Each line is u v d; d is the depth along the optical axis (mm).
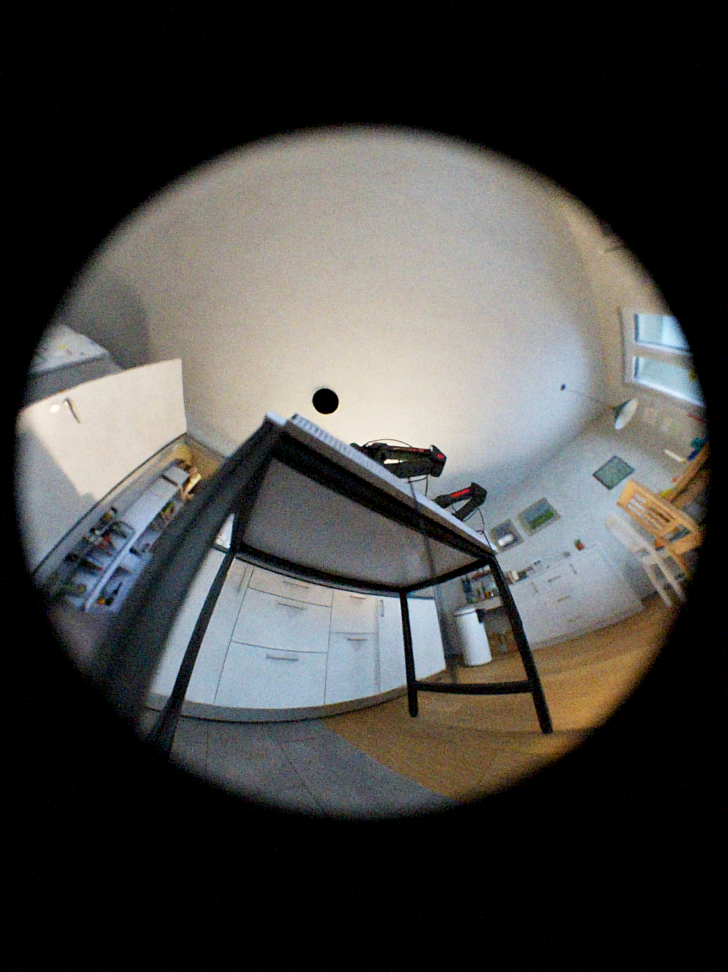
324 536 609
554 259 555
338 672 711
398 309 1138
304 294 1043
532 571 1566
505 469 2292
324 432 352
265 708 396
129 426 750
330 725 437
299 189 436
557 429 1755
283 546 690
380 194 493
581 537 1317
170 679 266
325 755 238
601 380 1156
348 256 848
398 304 1110
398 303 1104
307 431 313
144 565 81
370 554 711
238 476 206
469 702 524
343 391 1653
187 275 721
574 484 1634
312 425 344
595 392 1283
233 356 1333
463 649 1369
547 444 1939
